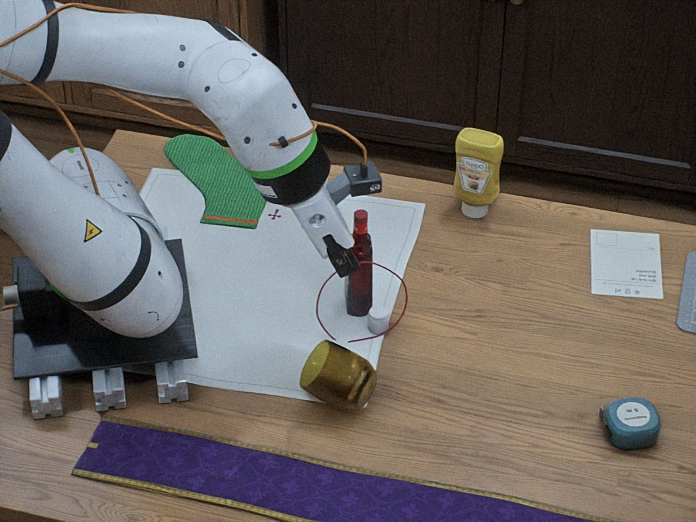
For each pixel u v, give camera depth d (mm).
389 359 2115
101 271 1763
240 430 2016
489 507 1912
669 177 3628
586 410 2042
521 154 3701
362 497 1926
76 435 2009
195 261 2269
